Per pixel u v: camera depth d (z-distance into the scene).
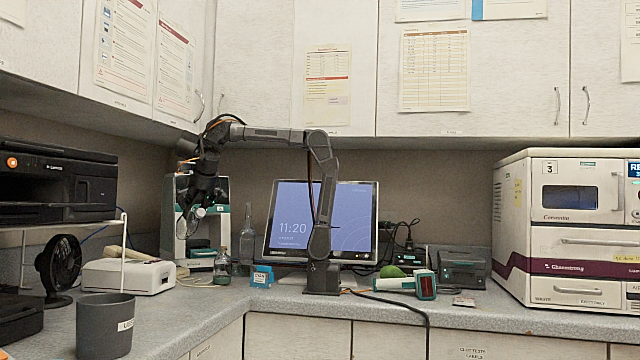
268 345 1.102
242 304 1.039
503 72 1.292
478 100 1.303
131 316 0.663
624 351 0.941
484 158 1.599
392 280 1.169
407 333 1.035
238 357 1.088
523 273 1.052
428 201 1.632
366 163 1.686
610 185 1.004
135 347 0.692
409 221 1.642
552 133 1.257
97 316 0.625
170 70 1.264
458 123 1.311
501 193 1.315
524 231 1.052
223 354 0.996
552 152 1.032
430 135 1.326
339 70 1.392
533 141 1.351
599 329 0.931
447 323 0.994
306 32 1.422
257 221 1.763
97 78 0.969
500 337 0.993
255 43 1.457
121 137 1.551
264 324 1.107
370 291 1.185
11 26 0.758
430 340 1.023
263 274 1.177
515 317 0.969
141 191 1.675
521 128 1.274
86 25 0.934
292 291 1.153
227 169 1.801
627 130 1.218
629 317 0.988
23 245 1.085
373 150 1.683
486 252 1.561
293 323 1.092
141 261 1.118
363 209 1.322
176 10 1.292
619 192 0.970
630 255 0.988
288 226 1.314
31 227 0.769
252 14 1.464
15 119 1.130
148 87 1.160
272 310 1.079
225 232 1.467
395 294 1.156
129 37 1.077
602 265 0.999
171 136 1.498
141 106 1.133
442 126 1.320
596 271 1.001
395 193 1.658
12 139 0.709
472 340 1.005
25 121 1.160
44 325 0.792
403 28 1.357
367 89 1.372
